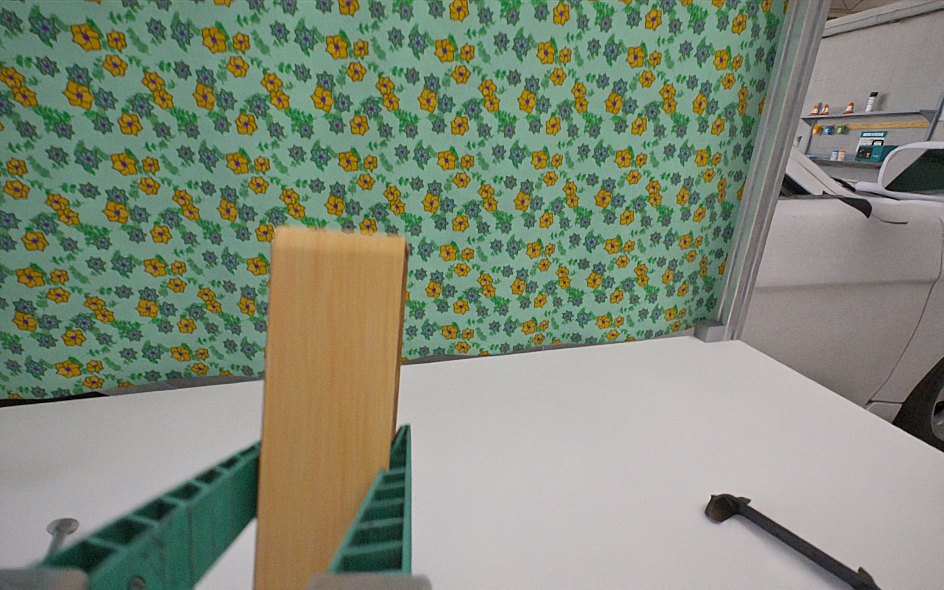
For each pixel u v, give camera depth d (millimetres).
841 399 638
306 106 580
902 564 391
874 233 1052
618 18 622
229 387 673
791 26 645
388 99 594
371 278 133
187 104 555
